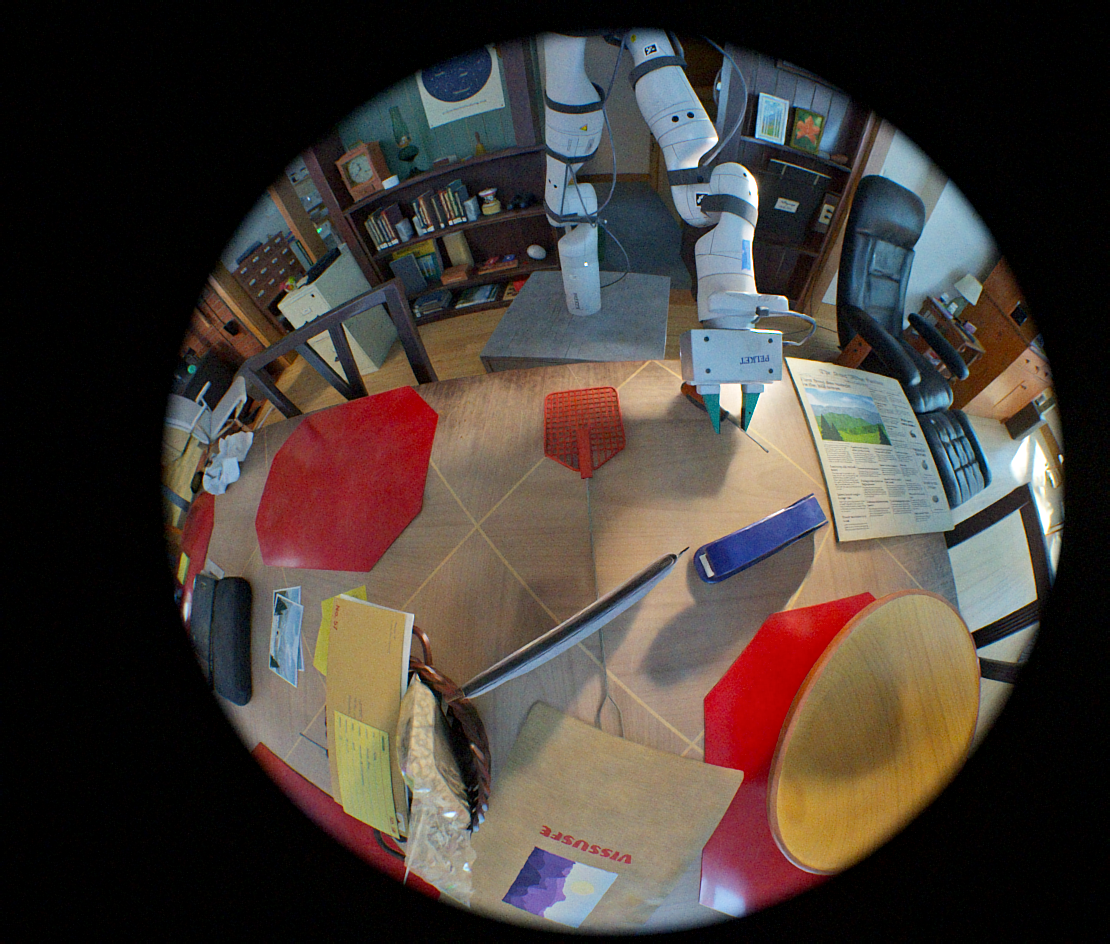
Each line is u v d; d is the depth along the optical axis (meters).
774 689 0.250
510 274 1.463
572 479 0.359
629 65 1.536
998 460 1.173
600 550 0.324
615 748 0.232
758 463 0.362
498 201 1.167
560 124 0.252
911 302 1.226
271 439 0.421
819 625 0.274
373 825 0.120
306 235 0.919
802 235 1.243
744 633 0.281
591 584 0.309
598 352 0.662
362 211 0.938
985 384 0.997
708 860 0.163
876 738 0.196
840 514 0.322
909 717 0.187
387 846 0.116
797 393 0.408
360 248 1.058
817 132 0.633
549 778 0.219
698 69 1.512
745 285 0.277
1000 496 1.057
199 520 0.336
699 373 0.319
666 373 0.426
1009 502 0.212
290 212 0.726
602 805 0.205
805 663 0.258
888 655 0.226
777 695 0.247
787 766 0.185
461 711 0.195
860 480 0.339
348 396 0.528
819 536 0.320
